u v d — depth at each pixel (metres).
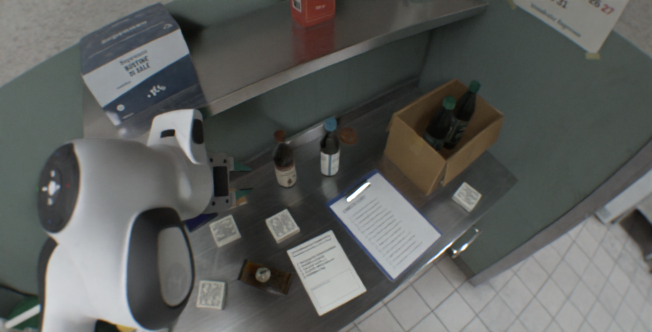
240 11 0.624
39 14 0.370
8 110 0.428
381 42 0.579
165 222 0.234
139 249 0.206
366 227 0.896
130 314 0.196
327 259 0.841
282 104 0.925
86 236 0.178
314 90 0.964
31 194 0.575
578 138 0.744
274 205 0.947
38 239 0.668
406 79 1.235
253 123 0.911
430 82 1.236
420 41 1.095
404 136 0.911
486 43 0.902
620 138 0.616
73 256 0.182
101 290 0.192
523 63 0.814
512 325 1.423
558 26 0.651
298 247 0.863
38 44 0.401
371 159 1.051
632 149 0.592
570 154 0.790
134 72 0.390
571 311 1.421
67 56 0.454
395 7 0.641
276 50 0.530
